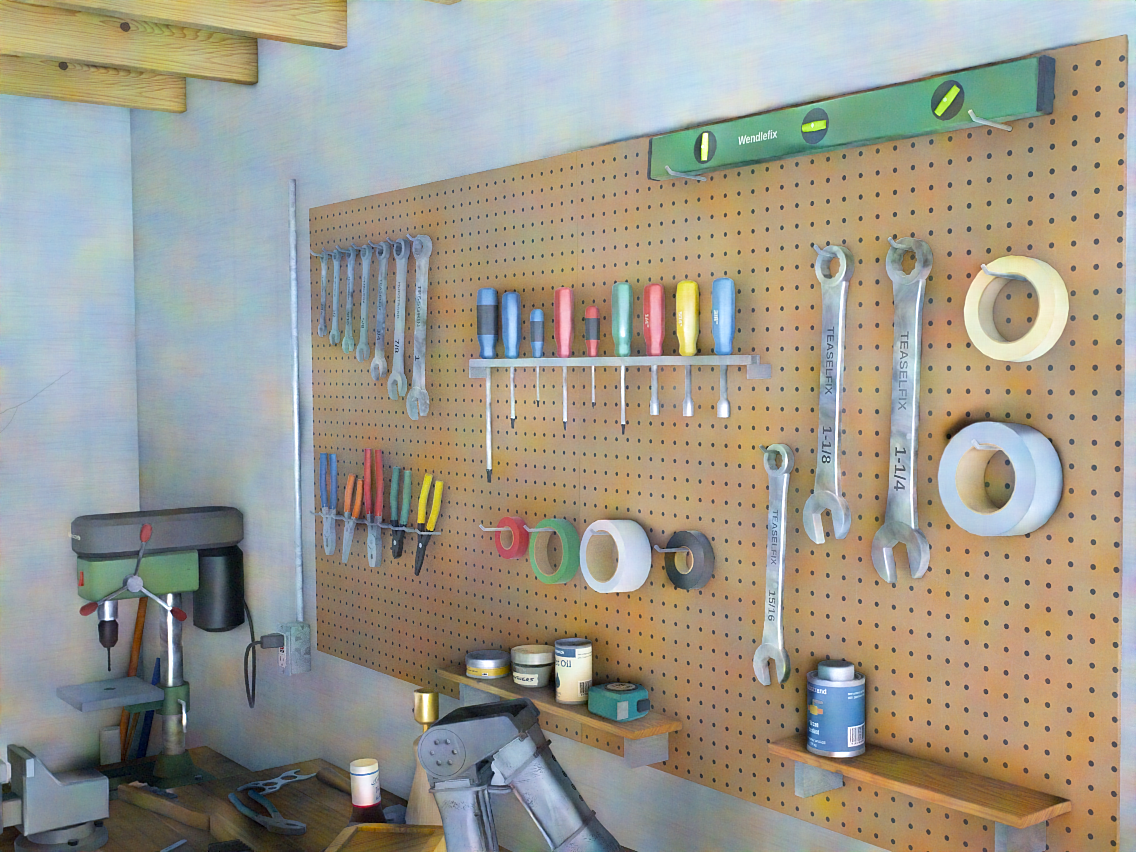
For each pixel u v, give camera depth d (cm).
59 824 225.6
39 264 343.1
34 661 345.6
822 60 166.5
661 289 183.8
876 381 158.6
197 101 320.1
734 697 179.5
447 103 234.0
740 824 182.9
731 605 179.3
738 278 176.0
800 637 169.7
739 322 176.2
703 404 182.2
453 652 234.6
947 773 149.6
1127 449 136.5
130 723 361.4
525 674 204.8
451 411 232.2
